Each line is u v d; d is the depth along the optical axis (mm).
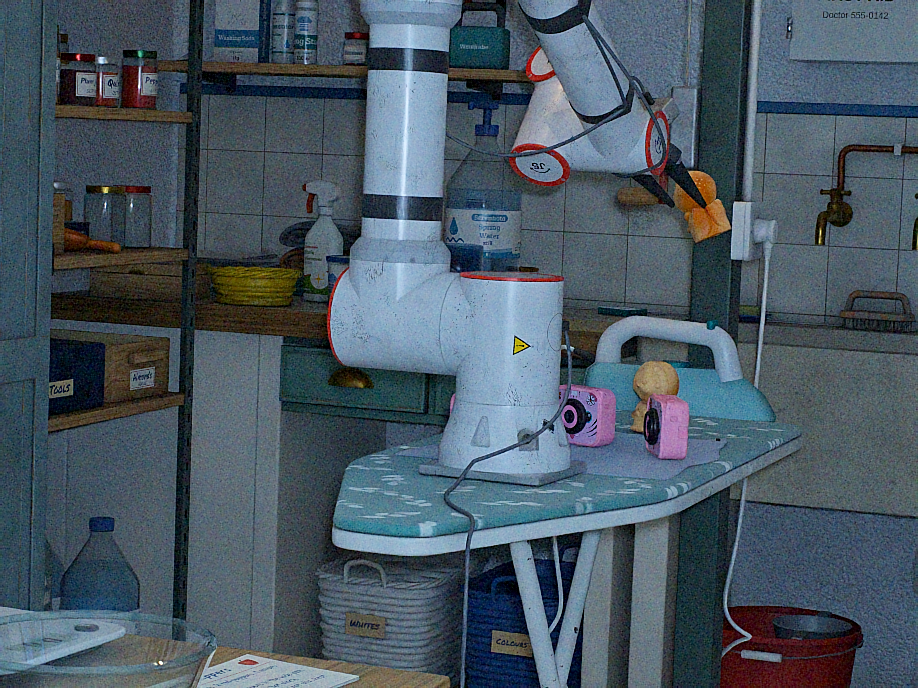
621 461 2628
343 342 2517
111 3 5137
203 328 4747
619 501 2360
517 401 2437
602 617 4508
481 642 4699
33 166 3922
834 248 4875
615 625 4549
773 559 4987
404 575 5195
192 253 4674
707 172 3283
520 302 2426
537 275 2490
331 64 5287
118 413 4438
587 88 2616
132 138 5269
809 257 4896
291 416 4792
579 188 5075
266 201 5360
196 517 4832
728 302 3286
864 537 4909
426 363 2489
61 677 1622
